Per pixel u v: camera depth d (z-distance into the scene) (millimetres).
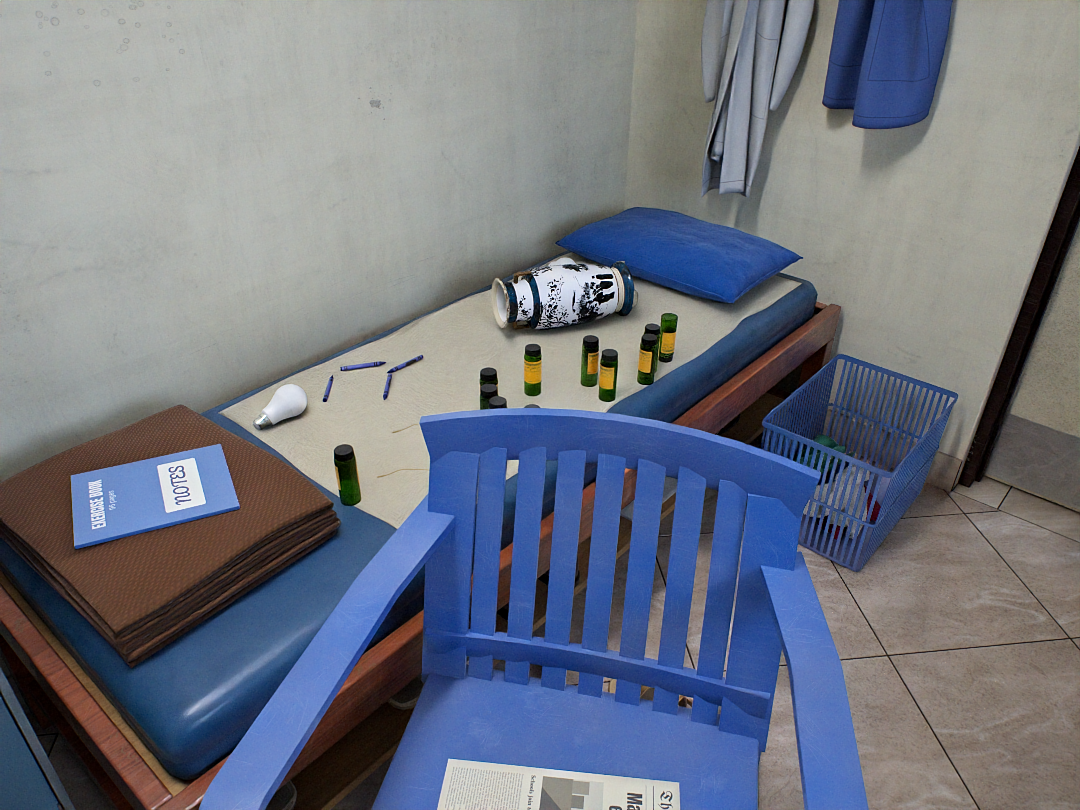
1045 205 1739
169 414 1385
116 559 1079
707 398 1727
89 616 1049
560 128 2121
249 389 1683
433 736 1033
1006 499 2116
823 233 2091
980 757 1493
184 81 1359
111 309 1406
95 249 1350
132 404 1500
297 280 1675
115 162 1324
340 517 1280
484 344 1755
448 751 1015
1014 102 1700
